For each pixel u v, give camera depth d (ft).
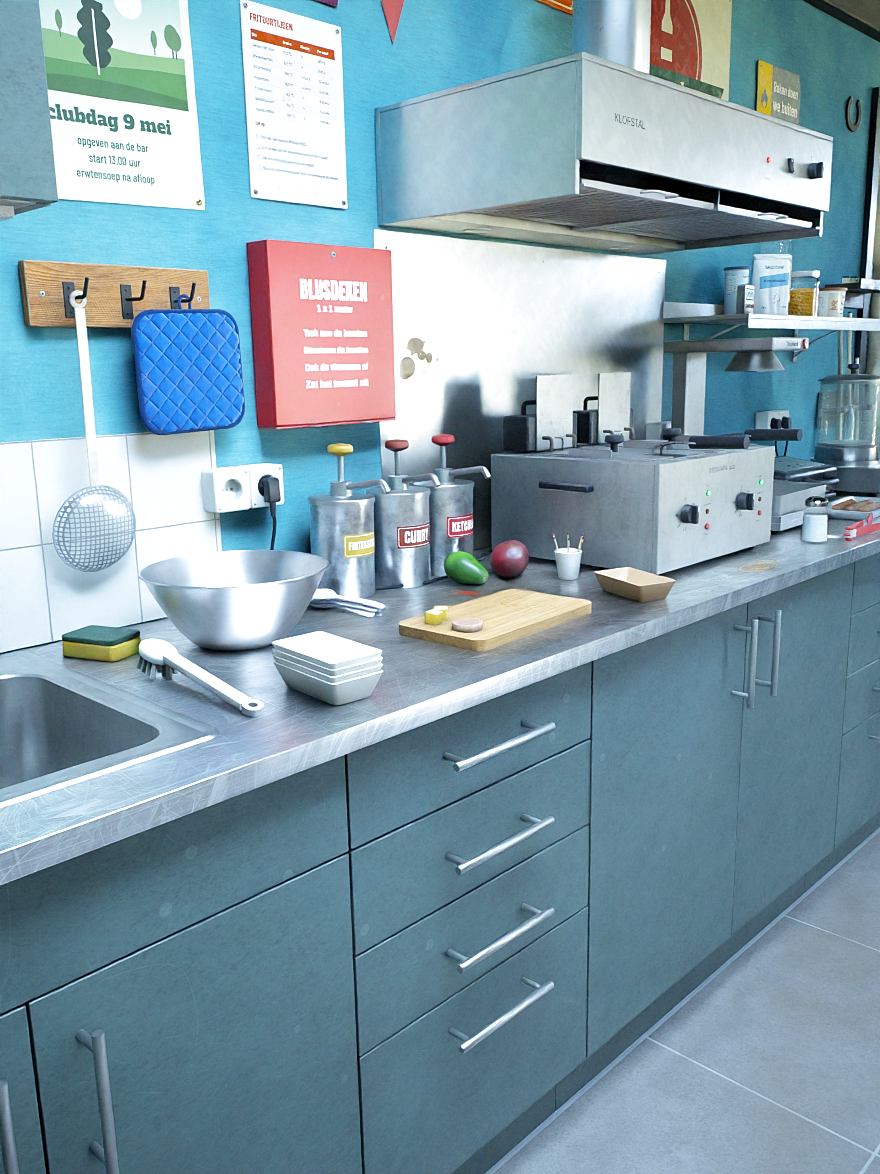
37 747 4.473
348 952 4.068
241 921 3.643
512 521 6.741
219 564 5.230
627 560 6.156
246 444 5.651
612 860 5.459
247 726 3.755
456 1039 4.671
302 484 5.977
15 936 3.019
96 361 4.947
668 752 5.740
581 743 5.090
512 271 7.054
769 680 6.576
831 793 7.645
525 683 4.457
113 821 3.057
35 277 4.605
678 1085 6.043
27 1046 3.098
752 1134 5.651
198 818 3.443
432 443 6.716
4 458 4.666
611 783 5.342
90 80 4.724
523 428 6.673
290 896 3.798
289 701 4.025
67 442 4.874
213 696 4.106
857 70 10.508
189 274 5.168
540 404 6.687
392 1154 4.449
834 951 7.368
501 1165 5.462
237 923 3.631
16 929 3.018
